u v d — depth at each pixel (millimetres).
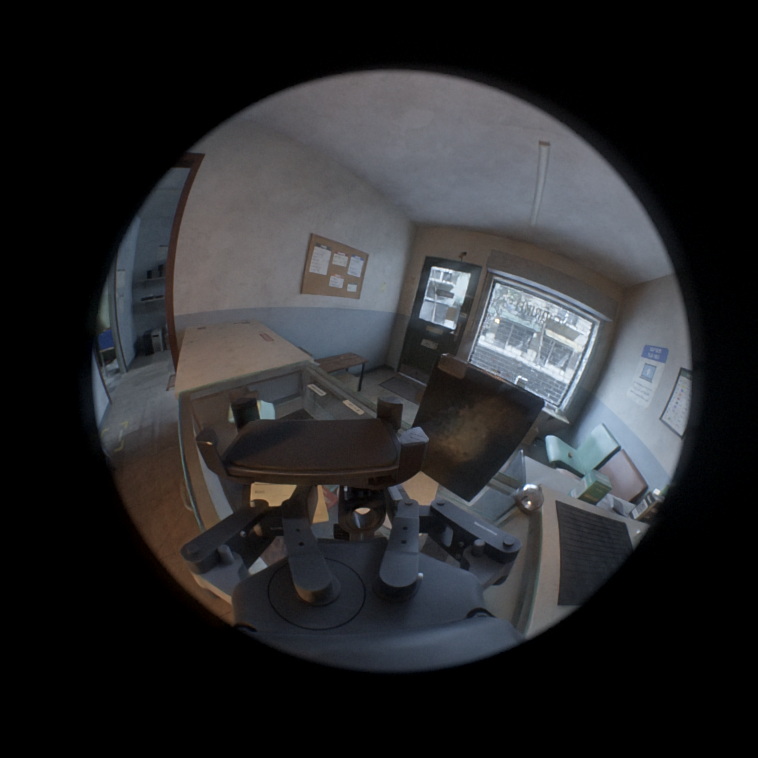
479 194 1134
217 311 921
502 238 1830
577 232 848
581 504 254
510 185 814
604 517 177
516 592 127
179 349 730
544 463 1661
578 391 1628
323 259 1511
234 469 65
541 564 142
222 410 1189
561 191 541
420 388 2955
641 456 404
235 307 1039
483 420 267
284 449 89
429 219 2072
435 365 307
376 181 1315
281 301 1374
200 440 55
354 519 107
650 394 481
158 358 1437
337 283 1793
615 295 1069
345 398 593
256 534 55
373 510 105
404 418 2113
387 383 2840
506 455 246
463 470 302
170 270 472
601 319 1301
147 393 874
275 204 865
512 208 1122
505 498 491
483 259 2078
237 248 836
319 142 649
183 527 331
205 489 172
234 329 907
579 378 1644
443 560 281
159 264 1118
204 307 817
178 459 671
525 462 565
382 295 2535
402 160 911
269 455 81
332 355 2213
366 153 846
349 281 1917
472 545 53
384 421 138
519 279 1776
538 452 1868
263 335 921
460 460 303
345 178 1148
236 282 961
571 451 1143
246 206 699
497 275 2004
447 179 1062
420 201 1620
